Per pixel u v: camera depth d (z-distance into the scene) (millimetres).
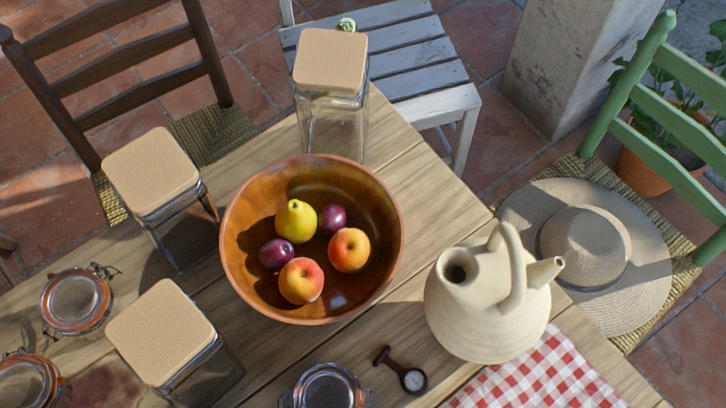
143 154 930
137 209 895
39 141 2095
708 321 1841
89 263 1123
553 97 1945
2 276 1913
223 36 2258
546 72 1905
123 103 1443
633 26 1726
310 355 1056
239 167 1196
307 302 1050
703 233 1947
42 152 2079
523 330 889
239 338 1068
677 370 1787
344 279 1097
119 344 821
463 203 1163
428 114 1592
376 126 1228
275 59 2217
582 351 1055
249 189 1087
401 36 1687
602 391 1026
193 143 1567
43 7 2315
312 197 1144
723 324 1837
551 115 2002
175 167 921
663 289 1403
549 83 1923
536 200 1483
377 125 1229
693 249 1448
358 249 1050
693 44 2225
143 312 838
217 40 2251
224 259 1028
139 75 2196
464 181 2027
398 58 1660
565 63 1814
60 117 1368
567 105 1916
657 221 1479
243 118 1595
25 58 1230
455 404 1003
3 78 2194
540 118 2058
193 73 1484
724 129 2090
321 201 1144
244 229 1101
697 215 1971
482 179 2026
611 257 1325
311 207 1144
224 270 1021
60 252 1944
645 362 1796
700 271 1438
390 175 1186
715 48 2217
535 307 889
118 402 1029
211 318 1082
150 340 823
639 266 1413
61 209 1998
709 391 1764
